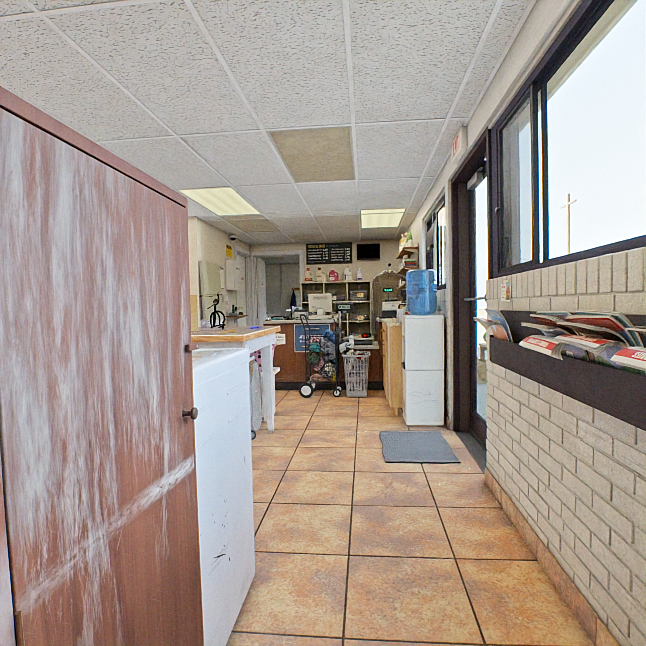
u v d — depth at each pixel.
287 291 11.039
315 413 4.078
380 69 2.050
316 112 2.504
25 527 0.458
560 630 1.286
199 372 1.076
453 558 1.691
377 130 2.782
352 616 1.379
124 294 0.666
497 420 2.189
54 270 0.513
